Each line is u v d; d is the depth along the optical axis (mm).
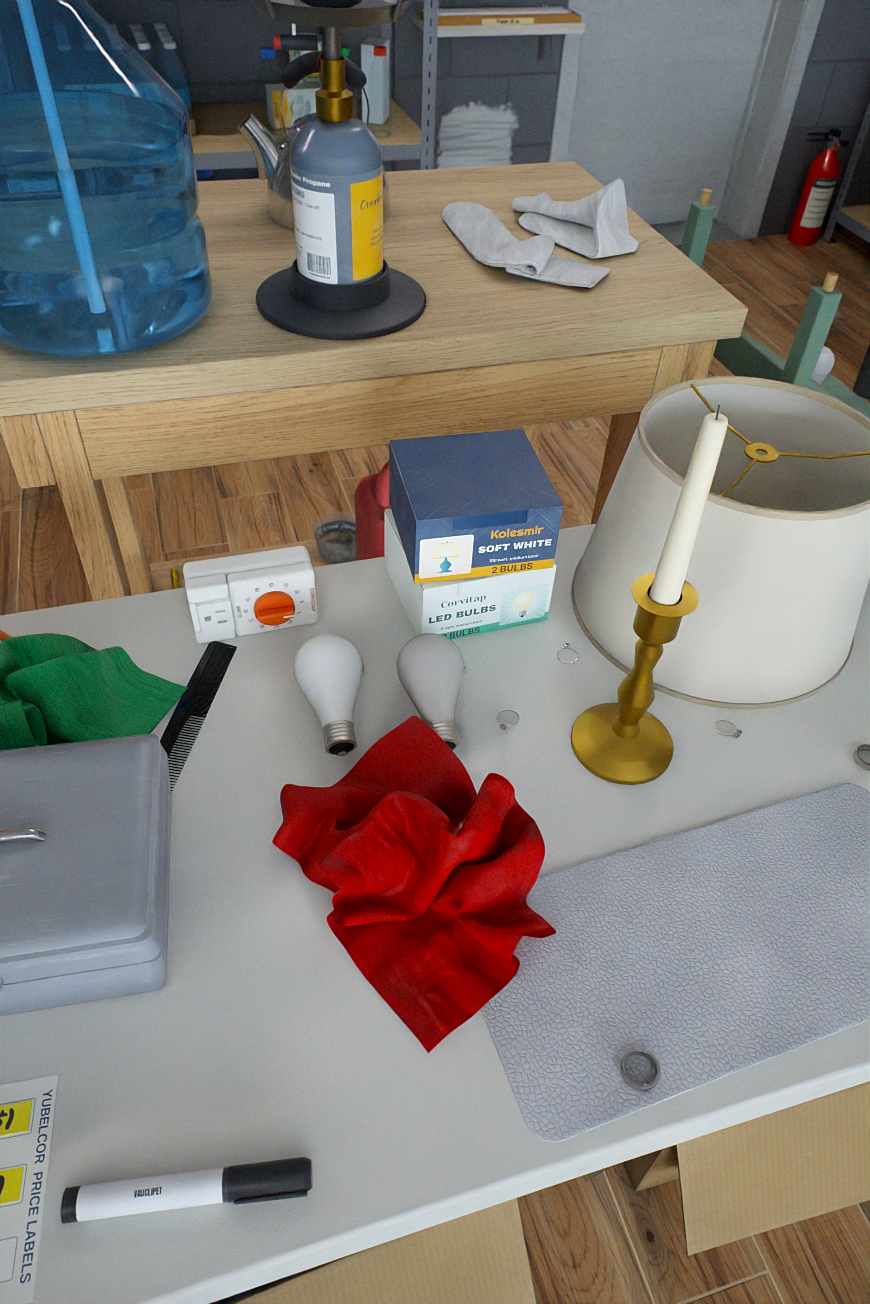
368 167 941
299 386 1006
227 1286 500
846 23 3125
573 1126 549
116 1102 551
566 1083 567
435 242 1209
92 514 1042
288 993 602
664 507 735
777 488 914
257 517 2181
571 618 874
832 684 826
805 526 693
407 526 789
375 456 2388
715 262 3392
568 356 1077
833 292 1290
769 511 687
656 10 3082
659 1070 567
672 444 887
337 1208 516
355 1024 590
